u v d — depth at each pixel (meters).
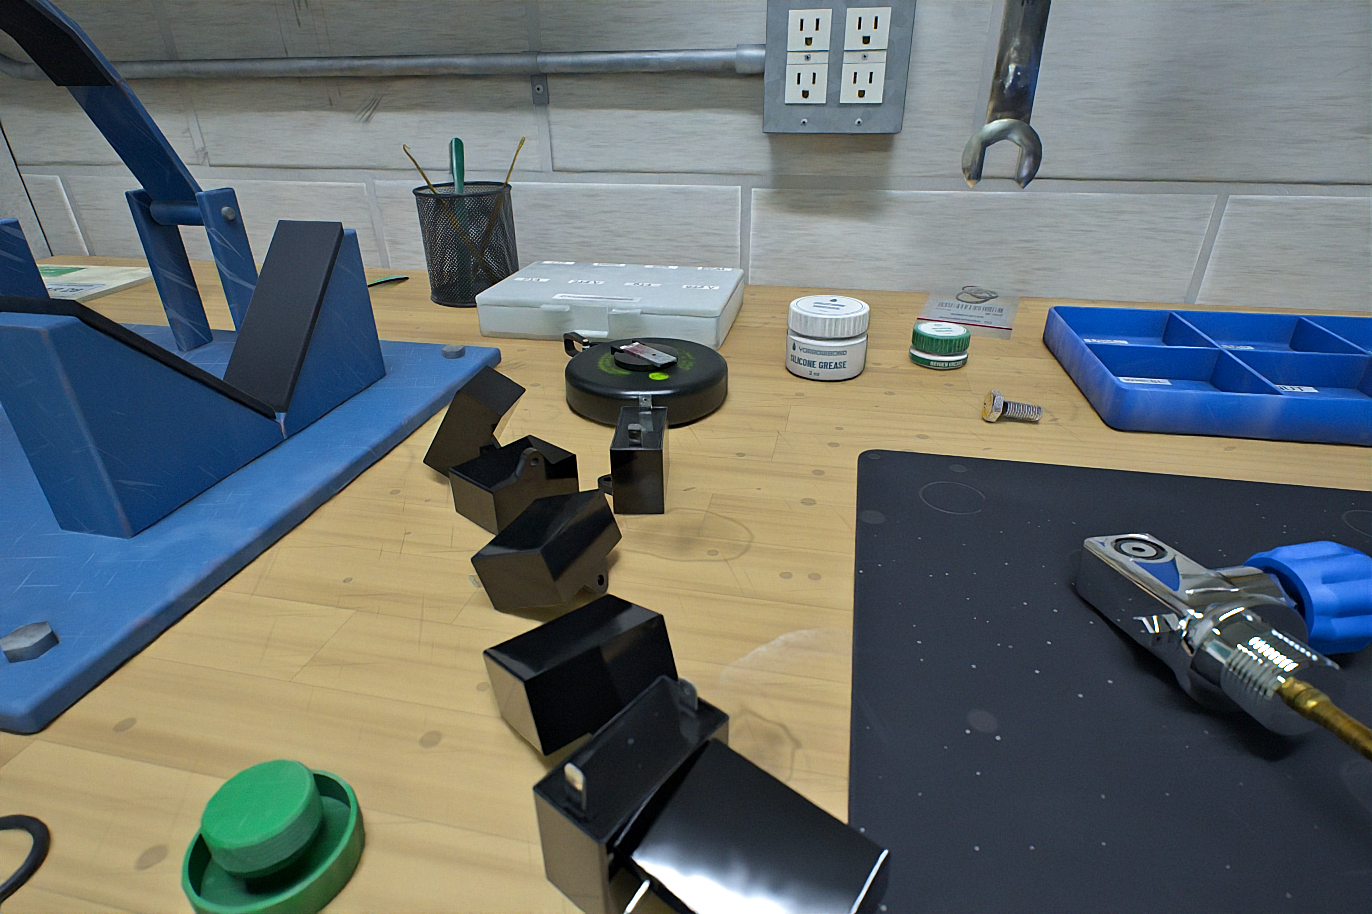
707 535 0.343
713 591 0.306
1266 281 0.648
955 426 0.444
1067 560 0.315
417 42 0.715
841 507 0.364
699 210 0.728
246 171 0.818
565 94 0.706
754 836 0.174
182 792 0.223
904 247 0.701
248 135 0.796
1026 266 0.685
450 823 0.213
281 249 0.438
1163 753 0.226
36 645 0.258
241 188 0.828
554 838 0.184
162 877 0.200
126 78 0.780
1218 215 0.635
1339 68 0.572
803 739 0.238
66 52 0.414
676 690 0.211
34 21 0.396
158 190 0.494
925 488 0.371
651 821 0.184
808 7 0.596
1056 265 0.679
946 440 0.427
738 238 0.732
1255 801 0.211
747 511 0.361
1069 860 0.196
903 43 0.593
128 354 0.315
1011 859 0.197
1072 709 0.242
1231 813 0.208
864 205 0.692
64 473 0.315
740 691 0.257
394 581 0.315
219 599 0.306
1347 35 0.563
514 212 0.770
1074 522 0.342
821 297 0.528
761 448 0.421
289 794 0.192
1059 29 0.600
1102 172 0.638
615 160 0.724
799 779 0.225
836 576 0.314
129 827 0.213
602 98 0.701
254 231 0.849
